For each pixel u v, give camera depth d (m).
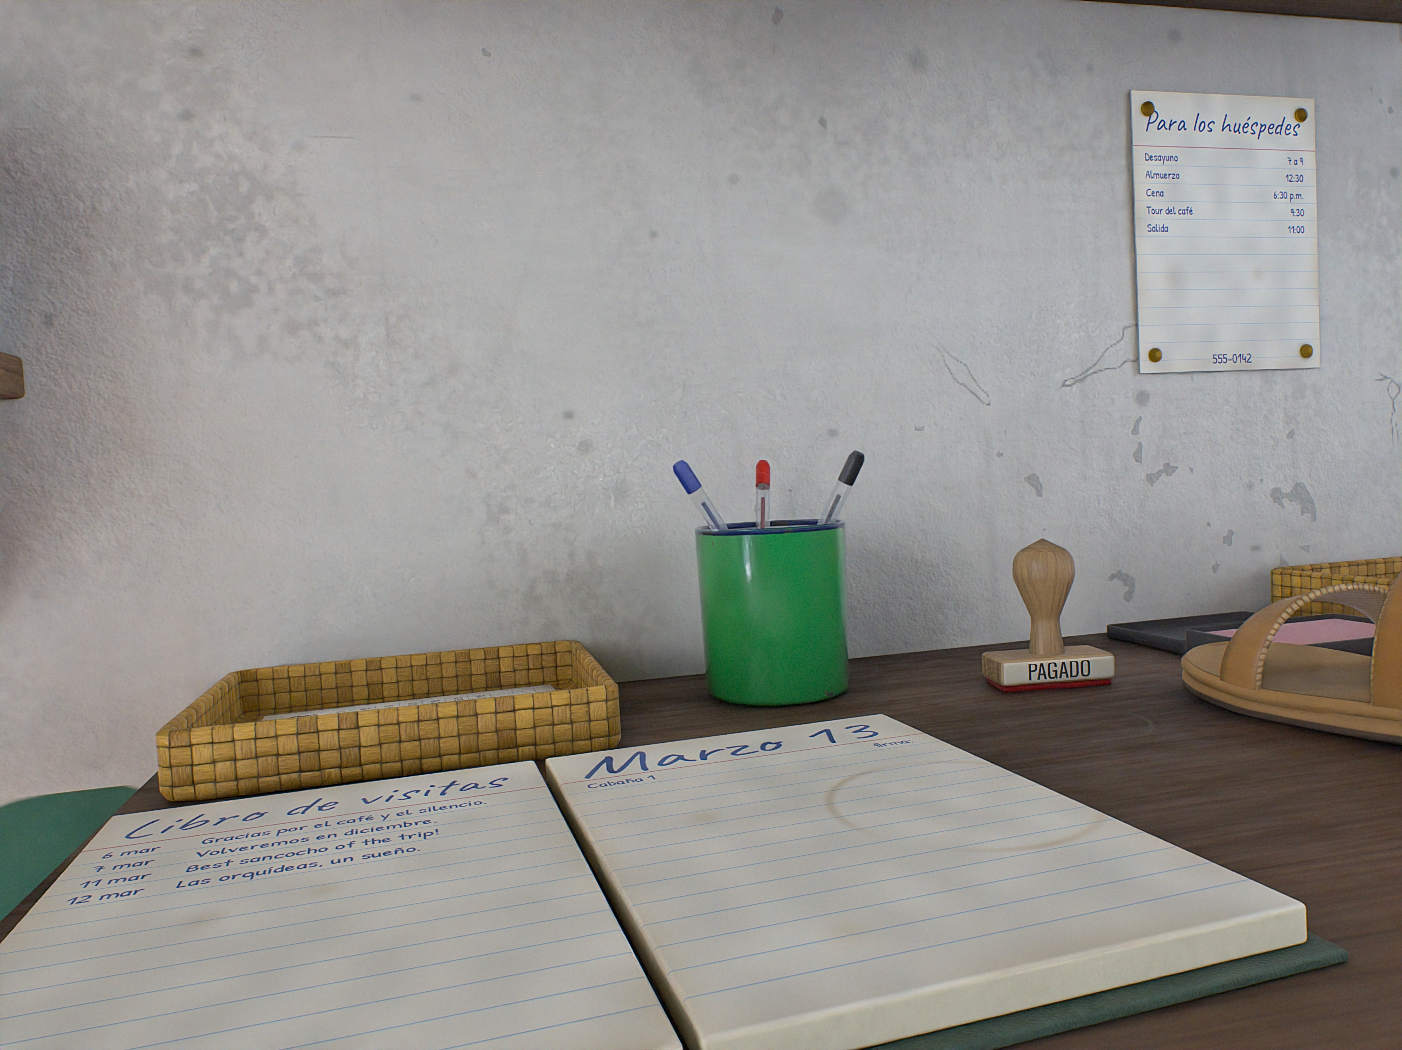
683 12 0.593
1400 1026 0.202
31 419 0.519
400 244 0.559
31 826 0.525
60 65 0.516
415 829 0.313
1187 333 0.682
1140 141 0.668
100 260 0.524
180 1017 0.206
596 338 0.588
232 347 0.541
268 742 0.401
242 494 0.544
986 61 0.642
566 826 0.309
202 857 0.299
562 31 0.577
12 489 0.518
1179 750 0.396
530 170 0.575
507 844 0.296
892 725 0.409
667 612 0.604
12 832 0.523
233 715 0.509
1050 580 0.508
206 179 0.535
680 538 0.604
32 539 0.521
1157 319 0.676
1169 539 0.687
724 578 0.510
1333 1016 0.207
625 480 0.595
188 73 0.531
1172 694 0.489
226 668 0.545
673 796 0.332
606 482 0.592
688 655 0.608
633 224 0.591
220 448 0.541
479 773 0.372
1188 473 0.689
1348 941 0.237
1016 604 0.661
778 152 0.611
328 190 0.549
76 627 0.527
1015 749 0.410
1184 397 0.686
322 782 0.408
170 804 0.397
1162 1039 0.202
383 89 0.555
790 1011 0.195
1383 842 0.295
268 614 0.550
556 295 0.581
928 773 0.342
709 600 0.521
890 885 0.252
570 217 0.582
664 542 0.602
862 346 0.628
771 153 0.609
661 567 0.602
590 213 0.584
